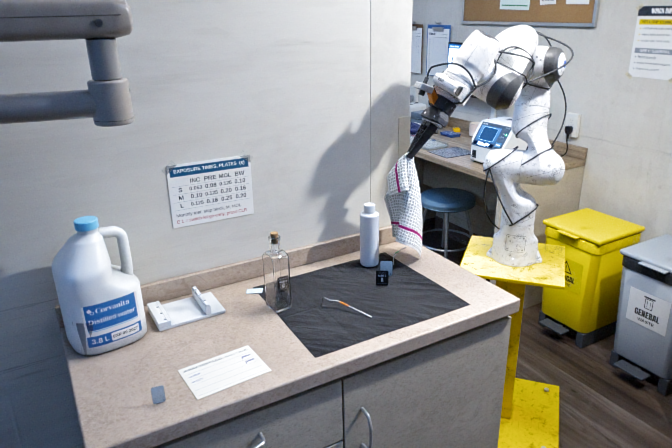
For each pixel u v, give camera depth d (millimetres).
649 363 2308
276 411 1070
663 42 2384
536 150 1791
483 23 3222
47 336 1242
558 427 2115
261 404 1026
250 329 1214
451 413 1344
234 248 1406
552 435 2076
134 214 1255
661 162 2496
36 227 1163
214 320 1251
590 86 2727
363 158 1517
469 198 3256
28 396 1262
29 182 1130
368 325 1218
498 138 2680
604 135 2714
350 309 1283
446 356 1270
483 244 2102
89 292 1081
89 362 1112
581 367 2477
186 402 993
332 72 1392
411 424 1282
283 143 1384
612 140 2682
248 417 1041
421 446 1325
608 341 2661
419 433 1306
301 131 1399
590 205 2861
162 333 1206
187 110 1243
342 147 1473
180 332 1208
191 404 988
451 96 1370
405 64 1491
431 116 1393
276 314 1271
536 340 2680
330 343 1156
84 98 823
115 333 1137
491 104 1440
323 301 1320
